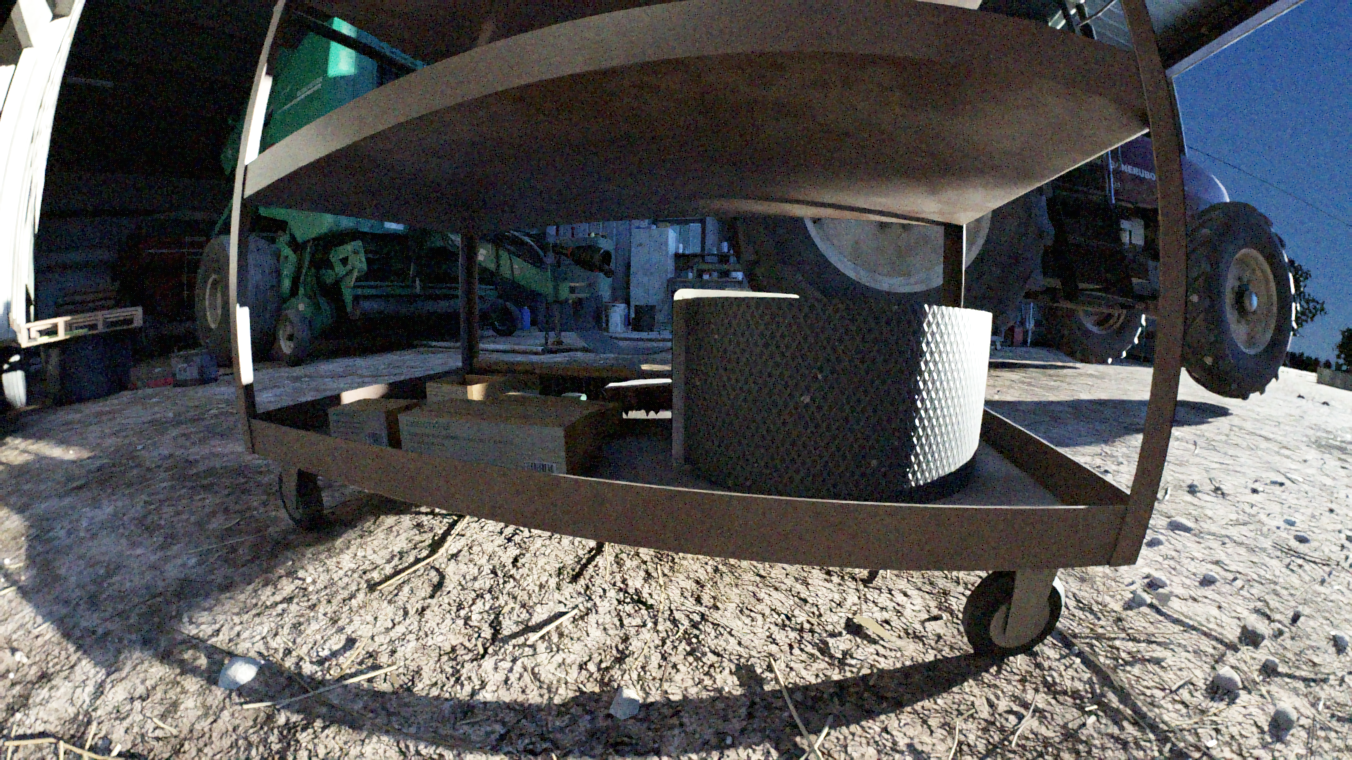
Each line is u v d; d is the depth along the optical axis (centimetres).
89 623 13.7
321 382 174.0
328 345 430.0
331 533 49.7
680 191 61.2
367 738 21.9
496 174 48.5
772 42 23.9
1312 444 81.1
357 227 267.7
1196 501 58.2
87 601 15.7
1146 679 25.0
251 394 43.3
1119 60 18.8
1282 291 135.6
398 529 54.3
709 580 49.4
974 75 22.8
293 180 35.7
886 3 21.9
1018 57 20.8
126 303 520.7
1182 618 30.7
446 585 43.7
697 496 30.3
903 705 29.8
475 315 91.9
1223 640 24.7
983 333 39.2
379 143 32.7
